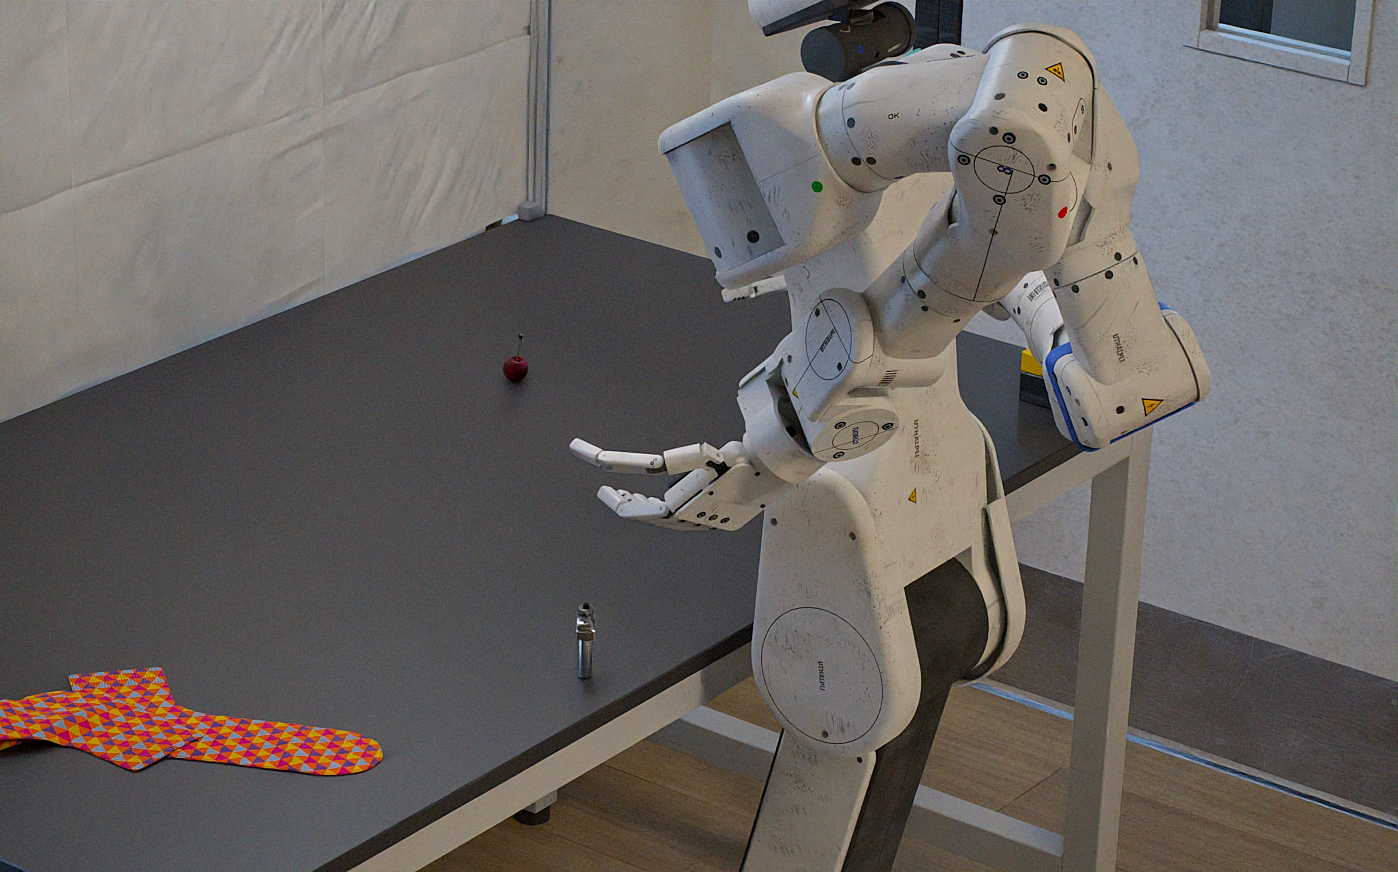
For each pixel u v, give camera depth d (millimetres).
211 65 3873
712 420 3809
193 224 3914
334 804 3033
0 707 3141
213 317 3980
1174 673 4816
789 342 3055
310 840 2977
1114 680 4028
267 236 4012
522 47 4295
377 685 3233
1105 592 3994
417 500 3599
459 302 4097
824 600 3214
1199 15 4501
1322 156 4464
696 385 3895
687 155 2948
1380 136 4410
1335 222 4480
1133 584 4006
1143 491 3968
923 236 2917
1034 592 4911
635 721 3273
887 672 3198
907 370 3013
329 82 4028
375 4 4060
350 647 3300
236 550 3480
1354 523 4589
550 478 3659
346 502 3590
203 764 3089
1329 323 4526
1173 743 4852
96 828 2983
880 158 2840
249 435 3733
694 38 4924
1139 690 4857
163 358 4082
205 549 3480
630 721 3267
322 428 3756
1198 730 4820
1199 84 4535
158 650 3282
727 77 4961
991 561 3370
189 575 3426
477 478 3653
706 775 4762
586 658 3249
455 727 3165
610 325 4047
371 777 3078
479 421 3786
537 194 4352
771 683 3277
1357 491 4573
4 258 3695
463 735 3152
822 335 3015
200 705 3187
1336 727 4693
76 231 3775
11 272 3706
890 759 3327
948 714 4942
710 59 4966
